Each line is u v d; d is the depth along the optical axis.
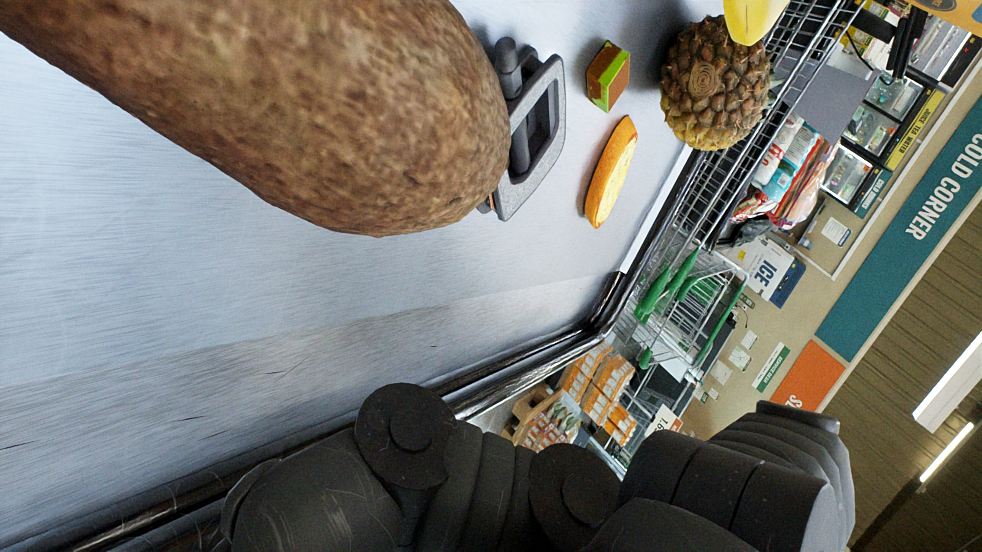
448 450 0.085
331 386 0.414
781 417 0.083
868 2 1.735
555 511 0.083
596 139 0.564
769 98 0.687
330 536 0.072
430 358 0.535
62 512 0.270
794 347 10.470
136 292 0.227
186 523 0.305
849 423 10.145
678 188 0.919
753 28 0.214
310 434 0.410
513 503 0.083
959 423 9.255
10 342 0.197
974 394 9.106
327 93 0.159
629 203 0.795
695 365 3.077
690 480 0.063
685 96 0.559
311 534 0.071
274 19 0.141
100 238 0.204
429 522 0.081
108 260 0.211
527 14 0.355
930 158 9.032
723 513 0.058
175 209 0.223
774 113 1.667
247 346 0.318
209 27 0.132
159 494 0.310
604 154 0.593
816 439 0.076
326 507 0.073
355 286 0.352
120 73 0.131
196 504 0.324
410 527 0.083
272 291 0.293
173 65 0.133
